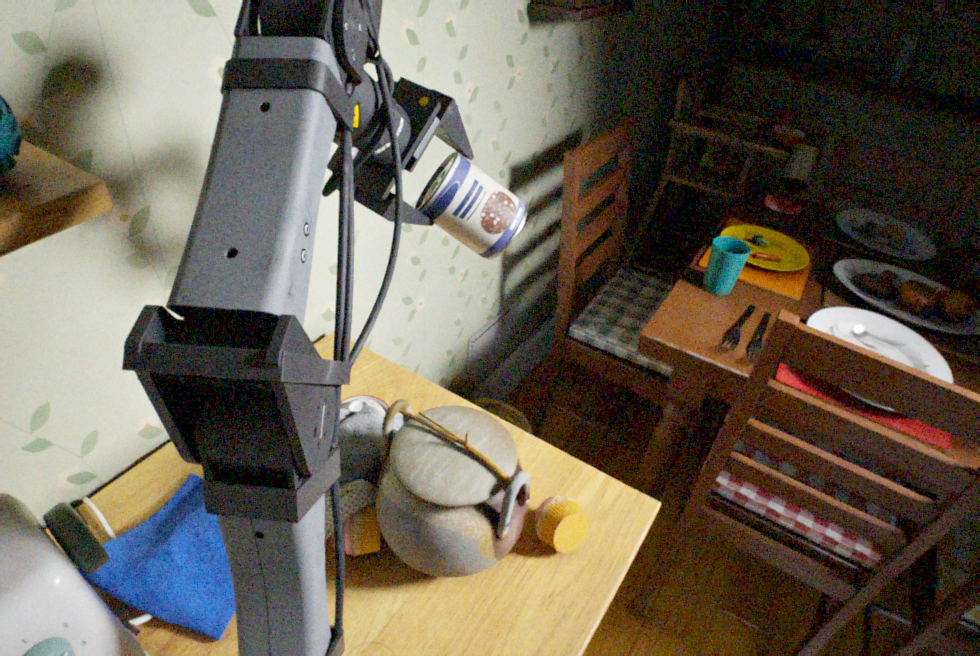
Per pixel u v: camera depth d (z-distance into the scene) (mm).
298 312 303
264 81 307
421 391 873
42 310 572
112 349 664
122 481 710
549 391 1592
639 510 718
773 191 1559
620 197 1546
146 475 721
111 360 668
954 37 2216
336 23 326
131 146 589
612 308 1491
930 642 881
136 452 750
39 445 622
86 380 648
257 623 371
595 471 765
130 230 627
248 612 369
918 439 813
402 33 866
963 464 707
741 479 1057
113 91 548
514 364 1852
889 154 1409
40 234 354
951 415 668
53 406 622
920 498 777
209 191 295
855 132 2349
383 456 622
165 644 551
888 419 841
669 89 2174
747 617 1324
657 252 2756
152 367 258
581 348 1435
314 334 976
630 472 1678
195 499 682
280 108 306
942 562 918
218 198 293
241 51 313
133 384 708
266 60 309
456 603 611
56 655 338
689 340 991
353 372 901
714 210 2911
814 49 2439
